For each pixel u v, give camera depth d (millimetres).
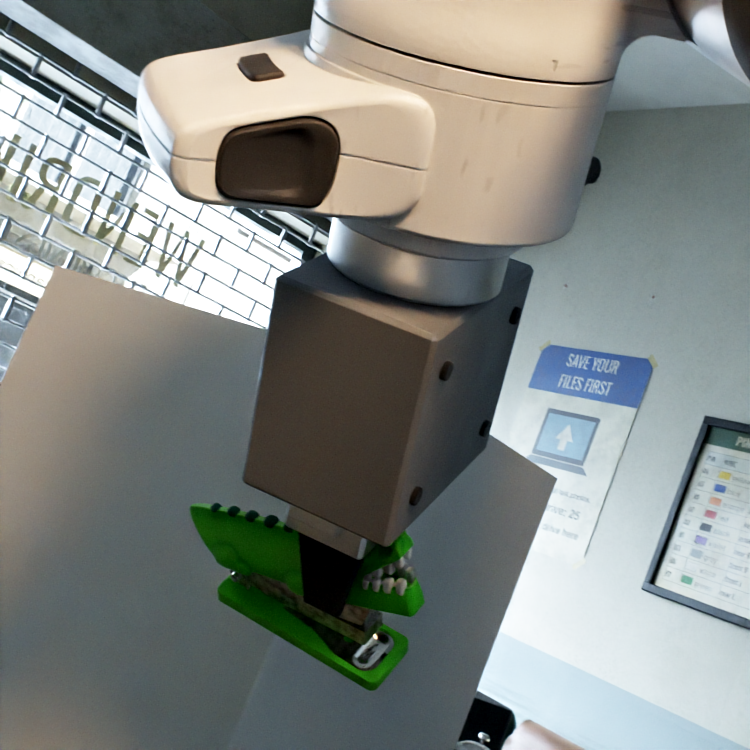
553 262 3609
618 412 3193
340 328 338
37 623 577
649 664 2834
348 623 423
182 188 299
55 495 600
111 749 530
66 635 565
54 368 632
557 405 3364
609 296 3385
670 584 2866
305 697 533
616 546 3032
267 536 429
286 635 438
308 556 396
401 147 304
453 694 642
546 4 297
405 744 614
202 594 532
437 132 305
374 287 344
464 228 316
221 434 557
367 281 345
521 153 310
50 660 565
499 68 298
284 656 513
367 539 359
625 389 3206
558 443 3306
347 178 308
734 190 3205
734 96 3285
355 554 377
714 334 3066
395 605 400
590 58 309
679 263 3244
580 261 3526
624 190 3507
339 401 346
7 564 601
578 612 3040
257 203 307
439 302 344
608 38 314
